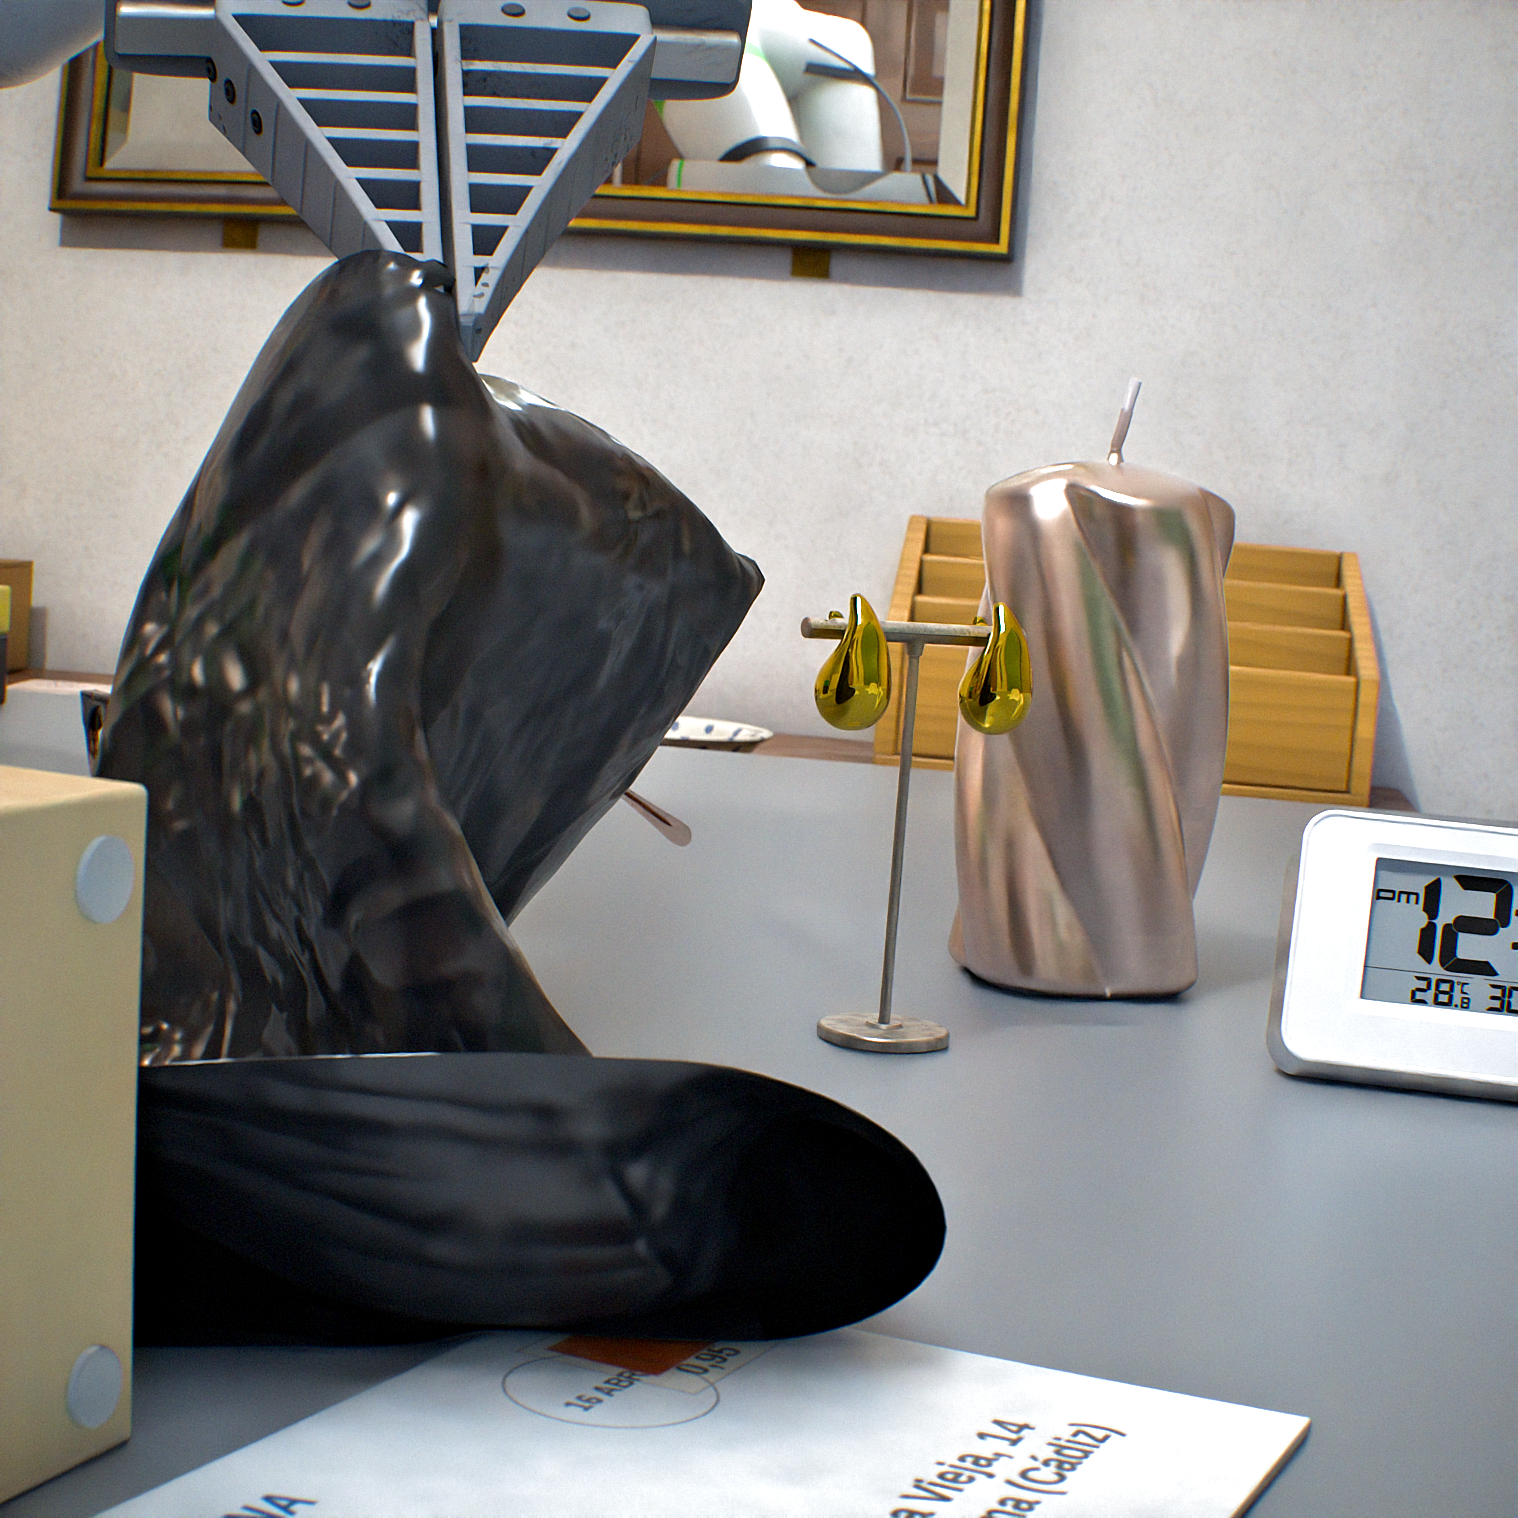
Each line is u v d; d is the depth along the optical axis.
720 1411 0.339
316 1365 0.350
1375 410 1.569
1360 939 0.575
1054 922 0.656
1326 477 1.577
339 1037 0.400
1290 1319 0.403
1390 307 1.561
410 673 0.394
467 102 0.464
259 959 0.422
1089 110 1.576
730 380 1.623
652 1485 0.311
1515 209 1.544
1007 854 0.660
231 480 0.435
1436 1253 0.445
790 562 1.629
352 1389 0.342
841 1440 0.332
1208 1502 0.317
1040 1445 0.334
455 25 0.479
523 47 0.485
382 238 0.435
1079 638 0.646
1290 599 1.494
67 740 1.049
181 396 1.675
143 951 0.446
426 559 0.401
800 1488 0.314
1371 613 1.581
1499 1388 0.373
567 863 0.826
